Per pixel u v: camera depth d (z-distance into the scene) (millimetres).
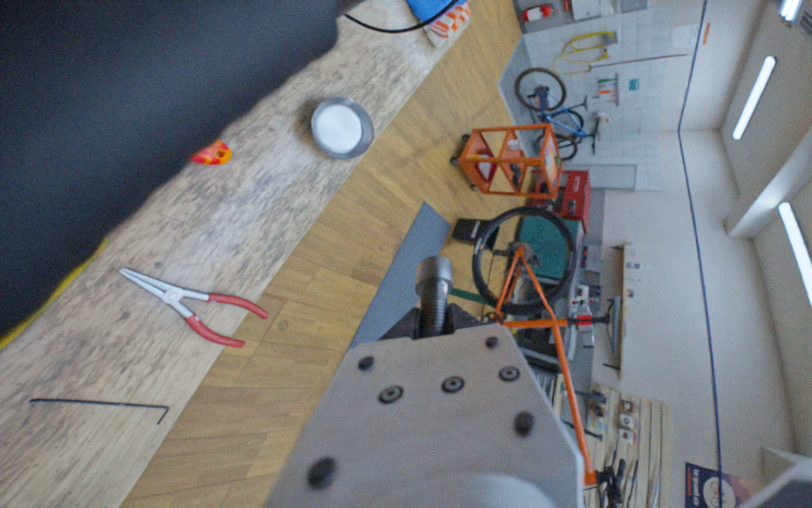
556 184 2148
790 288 2122
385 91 526
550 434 63
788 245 2196
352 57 457
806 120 1643
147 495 621
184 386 255
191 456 730
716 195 3347
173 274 256
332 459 54
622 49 3411
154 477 642
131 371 219
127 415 211
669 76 3525
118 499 196
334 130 419
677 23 2963
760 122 2743
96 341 200
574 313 2617
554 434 63
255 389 928
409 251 1712
